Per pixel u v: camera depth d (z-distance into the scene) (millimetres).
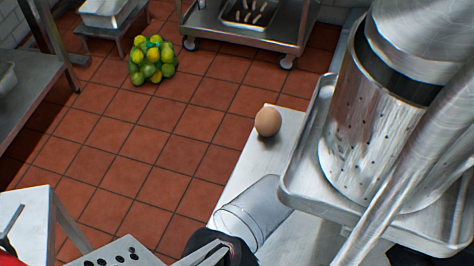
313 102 435
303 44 1658
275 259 542
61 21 2364
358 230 353
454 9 253
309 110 431
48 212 666
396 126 285
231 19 1835
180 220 1604
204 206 1610
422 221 377
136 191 1707
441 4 258
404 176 261
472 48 238
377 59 368
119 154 1812
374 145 318
